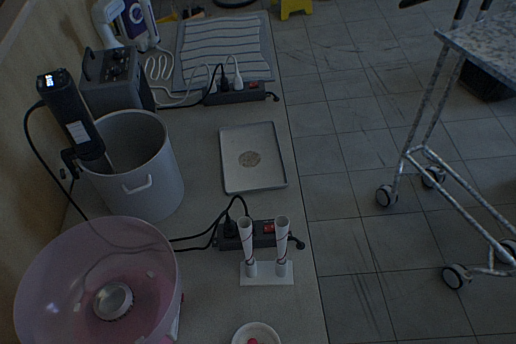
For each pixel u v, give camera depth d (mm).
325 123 2377
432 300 1647
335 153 2218
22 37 877
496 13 2885
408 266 1752
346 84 2580
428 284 1691
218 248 872
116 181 784
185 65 1312
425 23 2910
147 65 1356
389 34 2876
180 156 1064
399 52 2728
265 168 998
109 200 859
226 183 981
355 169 2130
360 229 1896
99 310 670
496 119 2237
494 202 1904
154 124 892
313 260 829
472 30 1253
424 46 2738
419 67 2603
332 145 2258
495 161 2055
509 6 1297
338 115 2407
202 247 840
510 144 2114
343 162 2170
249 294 797
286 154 1024
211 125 1127
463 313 1600
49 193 933
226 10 3373
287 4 3085
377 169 2112
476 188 1965
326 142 2278
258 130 1087
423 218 1894
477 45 1203
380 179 2069
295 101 2534
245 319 766
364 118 2365
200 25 1464
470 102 2346
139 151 992
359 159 2170
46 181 924
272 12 3263
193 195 974
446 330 1567
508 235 1789
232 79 1237
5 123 788
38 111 917
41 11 972
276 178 973
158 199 872
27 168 851
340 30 2982
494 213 1560
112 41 1173
